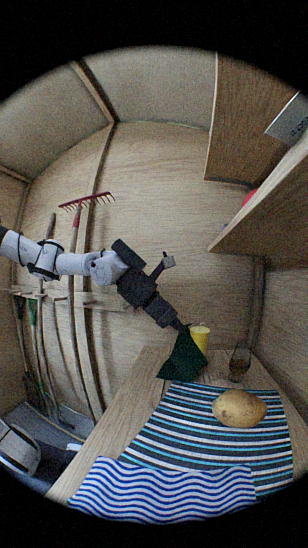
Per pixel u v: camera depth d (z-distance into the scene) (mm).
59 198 652
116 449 126
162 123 518
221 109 135
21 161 457
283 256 350
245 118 138
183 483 58
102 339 645
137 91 266
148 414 224
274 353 350
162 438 159
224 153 301
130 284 332
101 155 559
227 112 139
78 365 526
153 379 351
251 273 517
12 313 742
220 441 136
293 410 138
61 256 381
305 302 246
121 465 92
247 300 526
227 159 326
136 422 199
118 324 624
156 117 482
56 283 677
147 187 565
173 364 413
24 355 694
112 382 658
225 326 548
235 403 171
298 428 82
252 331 496
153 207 567
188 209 544
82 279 605
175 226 558
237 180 429
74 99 226
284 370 272
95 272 317
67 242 650
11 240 279
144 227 579
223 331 550
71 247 507
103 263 302
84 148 611
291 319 298
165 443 147
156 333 597
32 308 735
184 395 282
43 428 457
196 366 358
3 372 528
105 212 604
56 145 537
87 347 627
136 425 191
